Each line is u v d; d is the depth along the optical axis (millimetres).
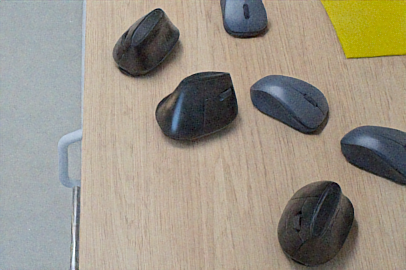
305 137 1122
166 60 1220
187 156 1103
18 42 2566
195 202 1054
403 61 1214
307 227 961
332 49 1231
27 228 2119
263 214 1042
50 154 2275
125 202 1055
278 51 1230
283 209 1047
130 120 1145
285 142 1117
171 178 1079
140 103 1165
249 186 1070
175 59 1222
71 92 2426
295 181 1075
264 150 1108
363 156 1079
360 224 1032
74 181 1732
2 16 2645
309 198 989
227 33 1256
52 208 2158
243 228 1029
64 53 2532
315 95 1135
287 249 986
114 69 1210
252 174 1083
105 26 1270
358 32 1250
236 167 1090
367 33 1249
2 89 2437
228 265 995
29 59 2517
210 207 1049
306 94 1129
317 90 1144
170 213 1044
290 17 1278
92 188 1070
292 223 985
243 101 1166
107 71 1207
